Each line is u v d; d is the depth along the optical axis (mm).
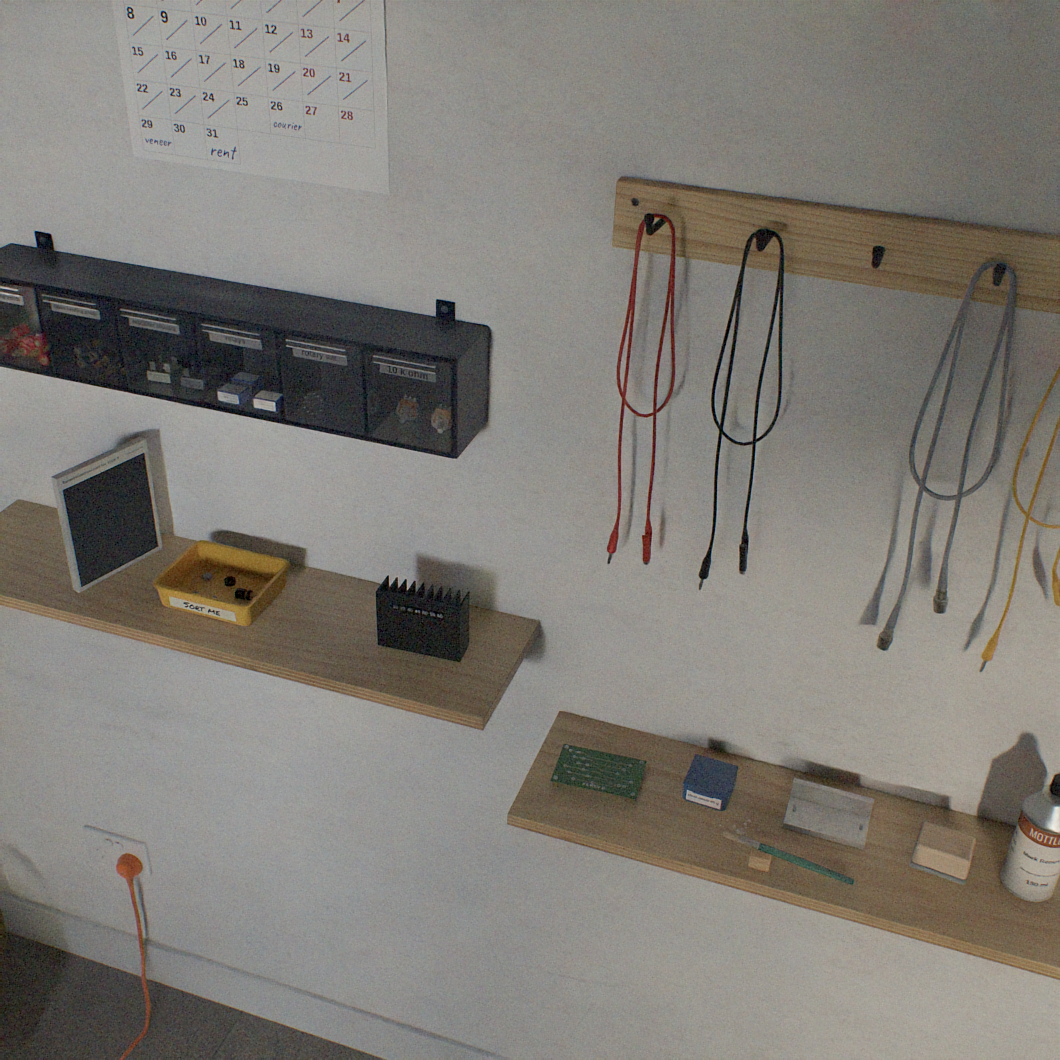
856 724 1430
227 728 1792
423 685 1395
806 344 1222
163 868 2016
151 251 1420
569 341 1305
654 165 1183
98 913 2145
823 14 1070
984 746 1388
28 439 1633
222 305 1345
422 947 1899
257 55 1253
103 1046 2066
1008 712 1356
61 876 2125
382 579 1554
